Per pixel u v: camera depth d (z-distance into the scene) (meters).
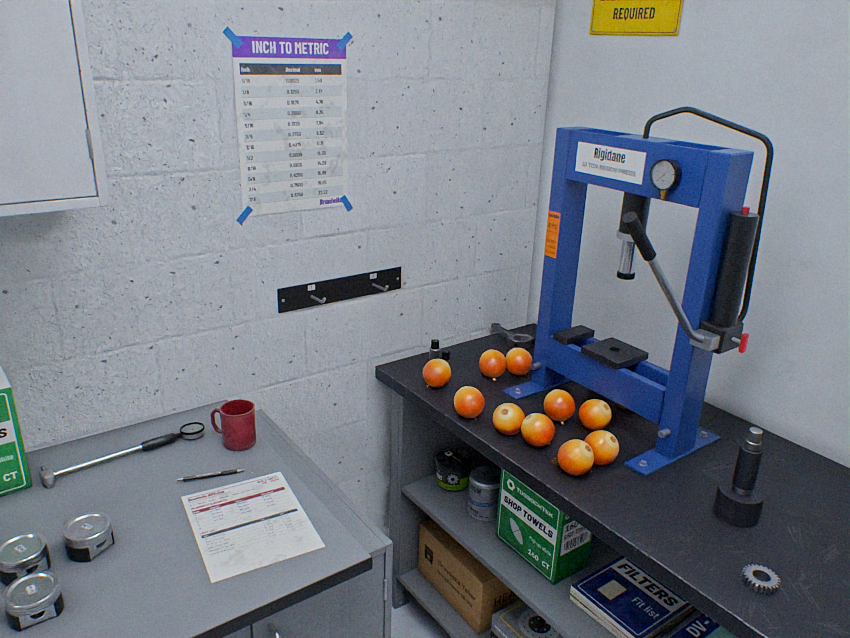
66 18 1.110
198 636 1.131
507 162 2.188
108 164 1.513
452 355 2.170
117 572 1.254
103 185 1.220
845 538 1.403
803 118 1.581
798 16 1.547
